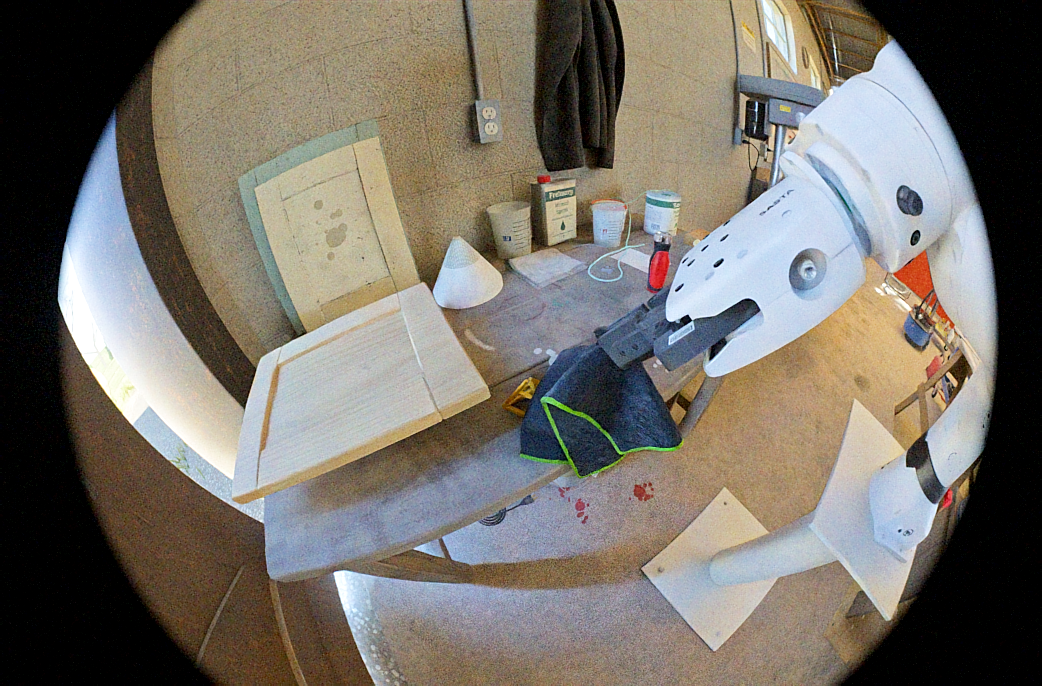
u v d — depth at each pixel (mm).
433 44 369
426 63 395
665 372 352
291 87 273
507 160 636
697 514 748
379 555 204
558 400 205
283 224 386
